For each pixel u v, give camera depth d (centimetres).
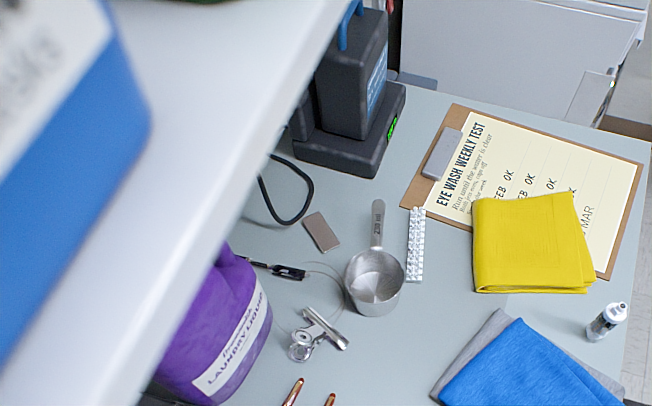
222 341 51.5
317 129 73.6
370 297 66.6
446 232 71.1
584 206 72.4
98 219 18.5
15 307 15.7
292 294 67.0
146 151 20.1
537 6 103.1
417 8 111.7
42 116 14.4
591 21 102.3
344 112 68.4
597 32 103.9
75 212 17.0
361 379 62.1
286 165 76.0
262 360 63.1
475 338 62.8
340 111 68.4
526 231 68.4
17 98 13.5
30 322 16.7
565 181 74.2
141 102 18.8
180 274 18.5
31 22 13.4
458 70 122.4
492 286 65.7
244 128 20.6
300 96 66.7
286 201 73.3
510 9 105.4
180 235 18.5
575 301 66.6
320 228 70.5
